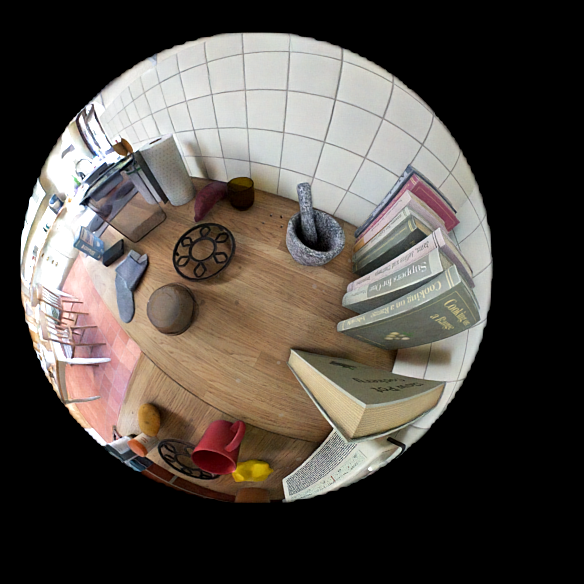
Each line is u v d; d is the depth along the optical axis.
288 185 0.381
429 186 0.124
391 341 0.186
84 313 1.017
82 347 0.884
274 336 0.266
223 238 0.366
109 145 0.582
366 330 0.197
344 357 0.238
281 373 0.235
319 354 0.246
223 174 0.445
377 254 0.230
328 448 0.123
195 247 0.357
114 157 0.510
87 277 1.314
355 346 0.246
